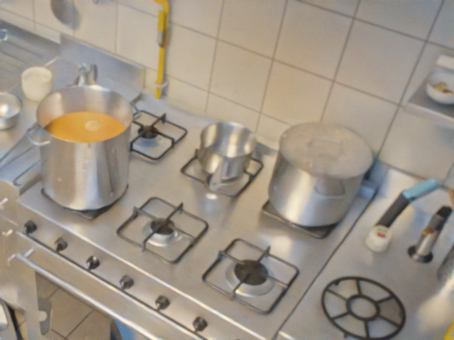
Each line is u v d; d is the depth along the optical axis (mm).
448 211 1757
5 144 2220
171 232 1937
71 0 2400
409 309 1749
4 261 2497
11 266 2486
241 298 1800
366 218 1984
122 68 2419
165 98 2375
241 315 1761
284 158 1843
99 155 1823
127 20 2293
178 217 2015
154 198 2052
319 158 1836
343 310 1746
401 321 1692
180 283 1836
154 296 1902
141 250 1913
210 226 1989
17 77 2492
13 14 2636
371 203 2029
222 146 2176
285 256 1907
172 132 2304
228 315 1760
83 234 1964
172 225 1956
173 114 2373
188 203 2058
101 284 2018
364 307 1753
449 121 1563
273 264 1885
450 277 1767
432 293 1786
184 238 1954
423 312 1742
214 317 1783
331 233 1971
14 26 2651
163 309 1874
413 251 1872
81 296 2018
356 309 1748
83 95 1985
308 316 1732
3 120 2207
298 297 1803
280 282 1785
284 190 1900
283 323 1746
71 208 2016
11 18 2657
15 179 2058
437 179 1860
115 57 2410
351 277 1793
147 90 2409
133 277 1911
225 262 1890
